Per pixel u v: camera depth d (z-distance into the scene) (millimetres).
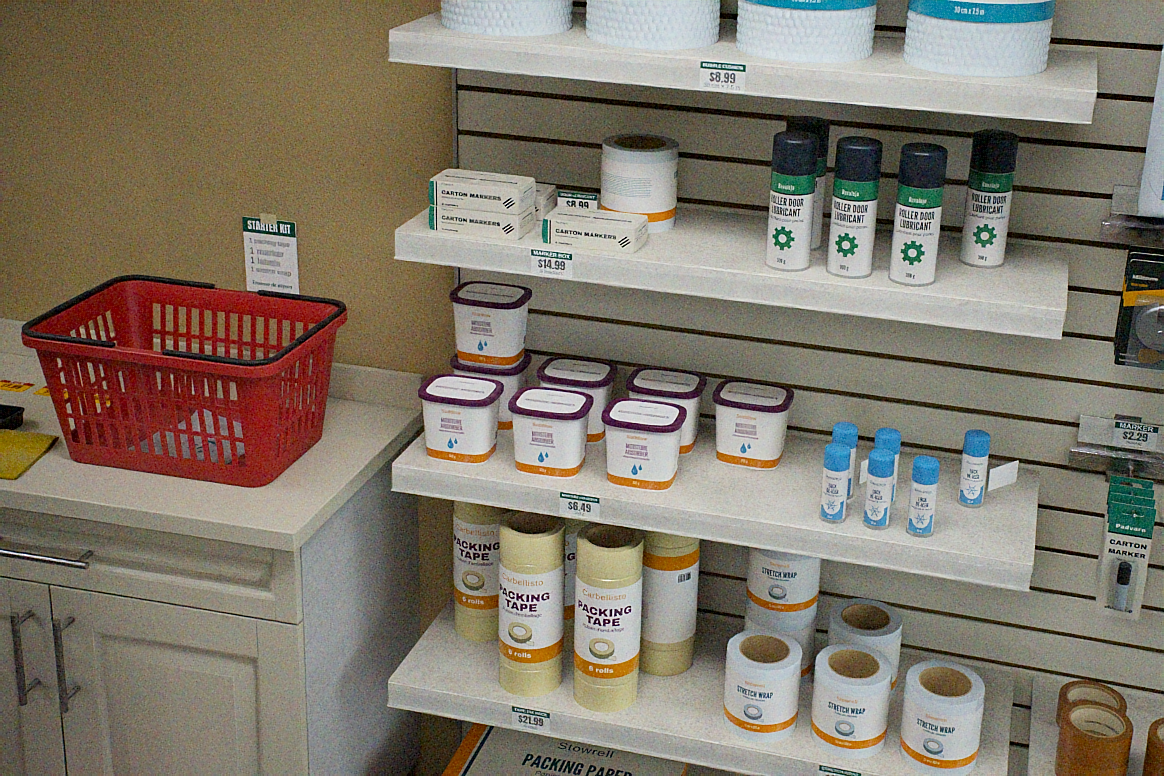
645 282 2254
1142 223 2324
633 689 2491
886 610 2552
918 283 2174
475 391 2428
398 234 2330
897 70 2090
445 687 2526
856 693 2350
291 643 2434
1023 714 2652
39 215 2845
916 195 2130
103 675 2559
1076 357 2422
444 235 2317
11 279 2907
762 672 2375
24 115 2782
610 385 2520
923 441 2533
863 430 2554
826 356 2527
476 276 2641
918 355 2486
